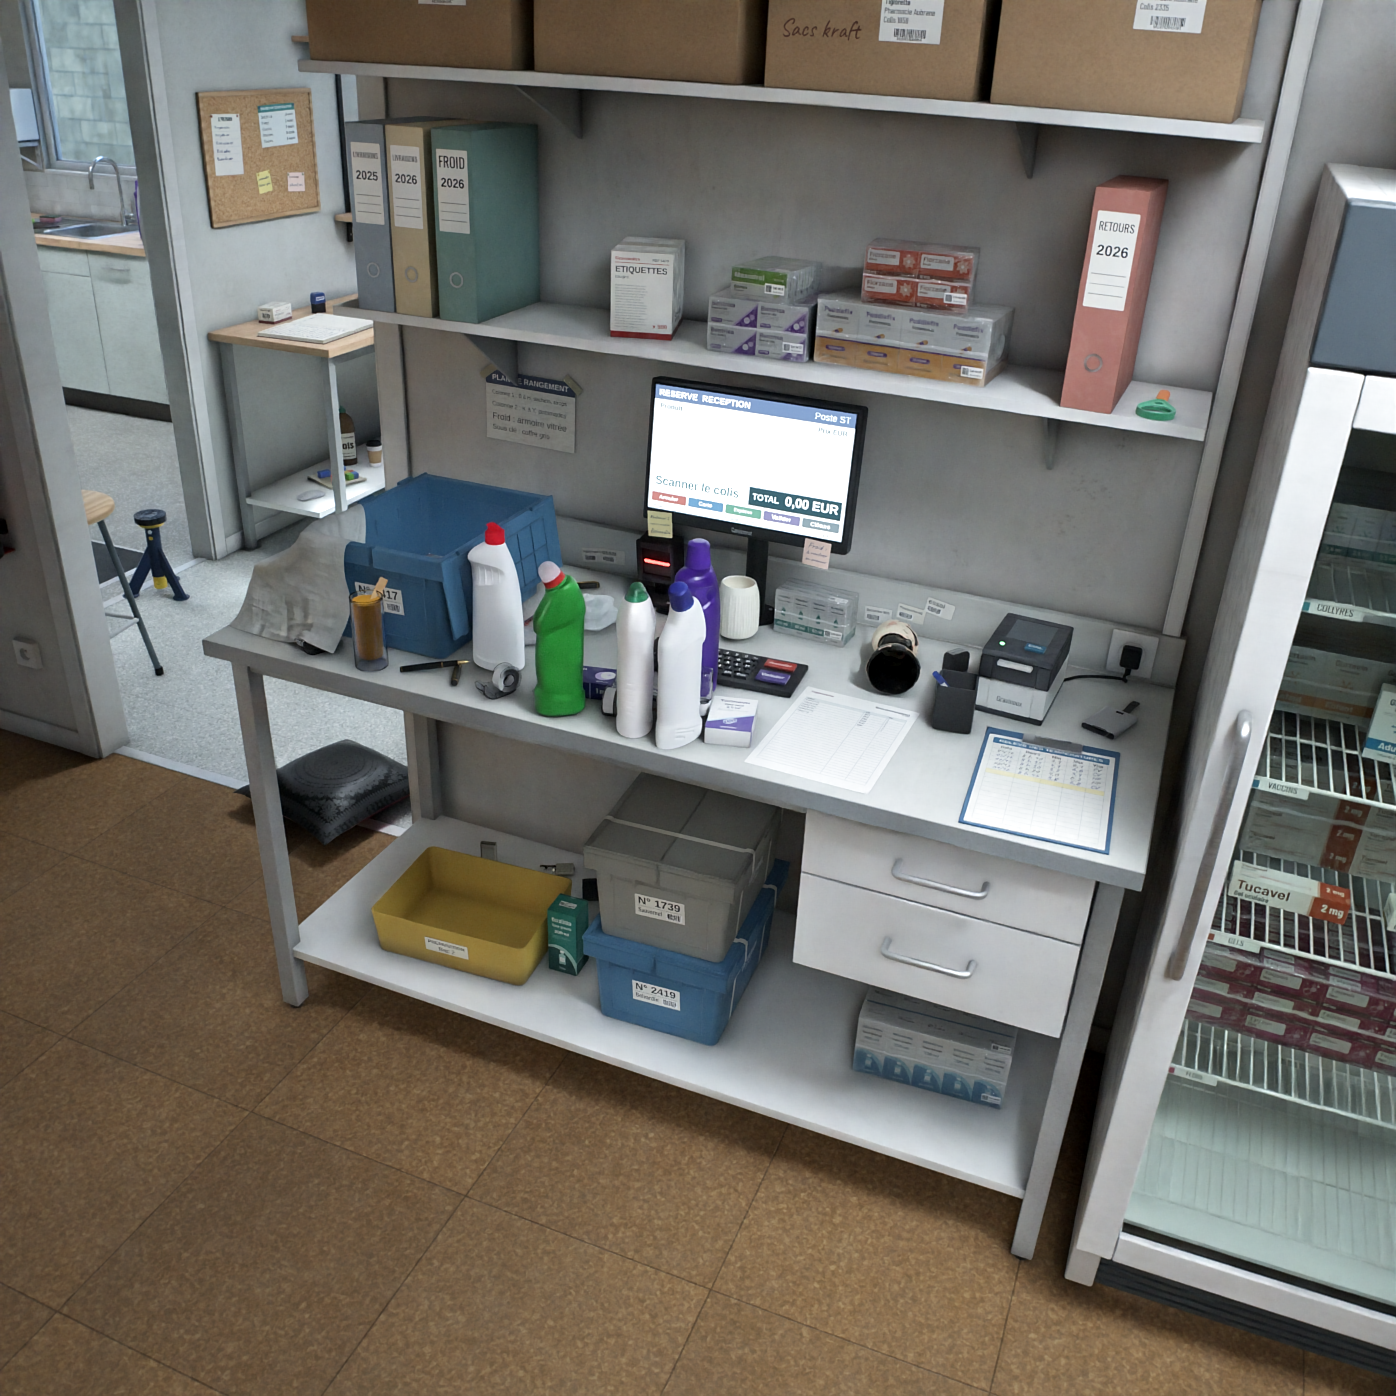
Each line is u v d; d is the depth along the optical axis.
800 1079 2.429
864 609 2.505
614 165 2.333
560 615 2.033
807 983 2.678
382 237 2.278
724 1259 2.255
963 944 1.999
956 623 2.445
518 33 2.024
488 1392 2.006
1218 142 1.958
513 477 2.706
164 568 4.608
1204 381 2.117
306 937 2.723
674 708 2.015
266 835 2.545
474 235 2.211
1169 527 2.242
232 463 4.945
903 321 2.057
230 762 3.649
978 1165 2.261
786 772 2.003
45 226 6.516
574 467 2.640
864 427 2.219
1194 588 2.271
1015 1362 2.099
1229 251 2.018
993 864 1.916
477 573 2.195
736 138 2.231
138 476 5.800
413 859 2.996
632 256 2.170
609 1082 2.624
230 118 4.514
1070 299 2.140
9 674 3.636
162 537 5.151
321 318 4.876
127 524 5.261
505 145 2.246
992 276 2.172
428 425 2.730
